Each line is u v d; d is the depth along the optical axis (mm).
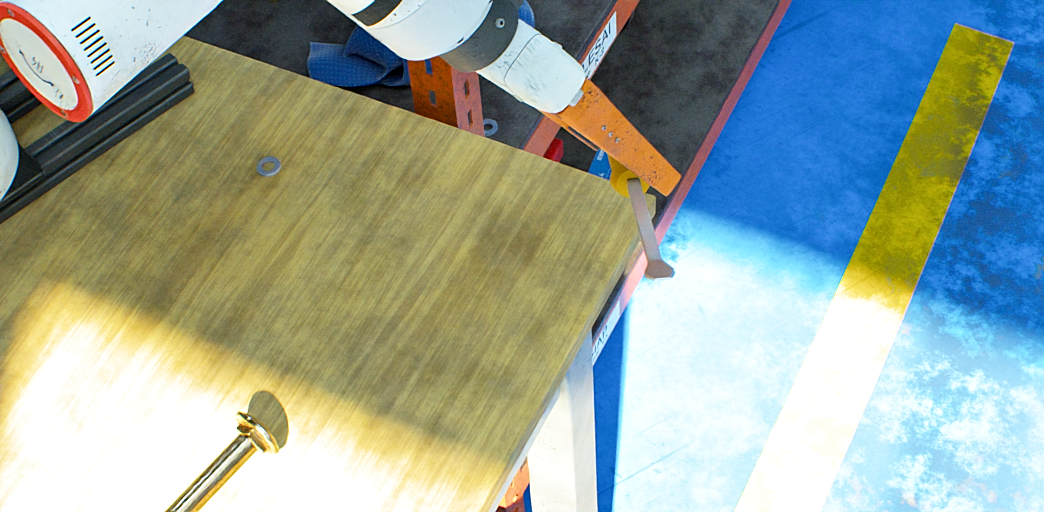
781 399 2206
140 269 1306
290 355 1253
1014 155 2433
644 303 2305
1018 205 2378
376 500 1178
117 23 860
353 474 1191
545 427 1512
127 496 1187
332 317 1272
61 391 1242
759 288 2312
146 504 1182
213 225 1329
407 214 1327
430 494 1179
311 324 1269
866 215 2378
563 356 1242
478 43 928
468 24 900
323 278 1293
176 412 1227
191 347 1261
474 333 1258
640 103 2332
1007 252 2330
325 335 1262
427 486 1183
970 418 2175
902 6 2620
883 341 2251
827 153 2448
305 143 1375
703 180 2428
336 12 1731
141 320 1277
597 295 1273
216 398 1233
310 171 1357
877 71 2540
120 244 1322
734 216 2387
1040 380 2203
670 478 2144
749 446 2166
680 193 2276
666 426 2190
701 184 2423
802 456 2154
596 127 962
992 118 2477
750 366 2238
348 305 1277
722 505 2118
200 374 1246
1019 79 2521
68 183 1362
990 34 2579
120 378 1247
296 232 1321
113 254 1316
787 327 2272
